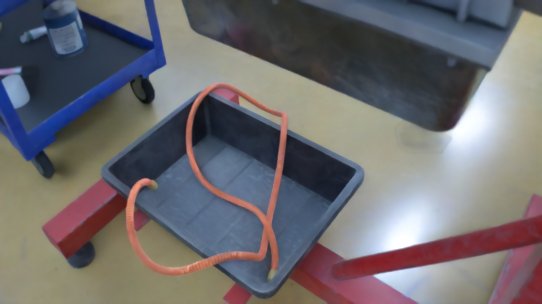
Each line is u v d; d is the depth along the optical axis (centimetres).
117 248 101.3
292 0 35.1
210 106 104.3
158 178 98.4
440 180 112.2
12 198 113.1
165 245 101.6
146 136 93.7
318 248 85.4
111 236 103.7
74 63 126.4
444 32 28.5
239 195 94.1
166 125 97.2
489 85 139.9
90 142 127.6
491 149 119.3
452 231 101.0
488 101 134.1
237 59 154.9
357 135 125.3
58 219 92.4
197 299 91.7
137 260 98.9
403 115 39.8
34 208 110.4
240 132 101.3
